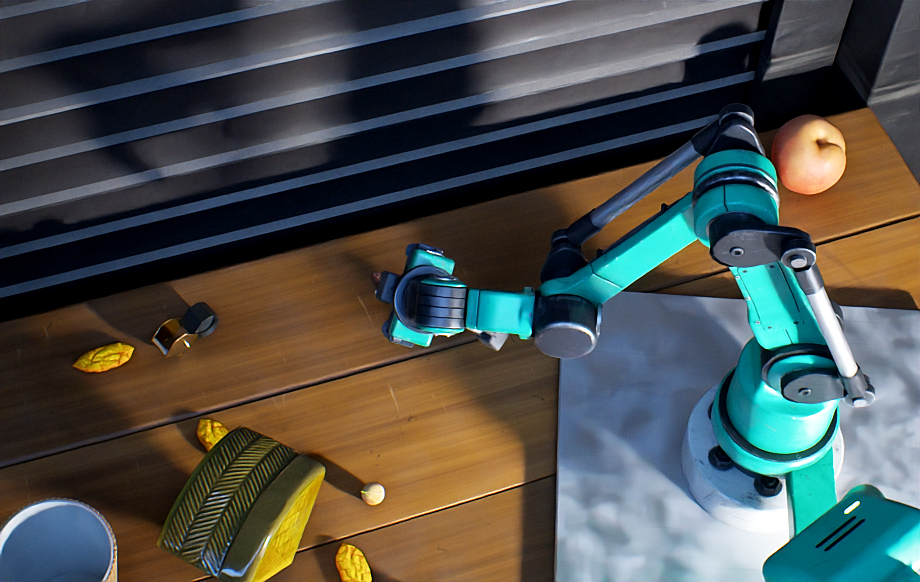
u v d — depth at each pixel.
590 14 1.684
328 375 1.495
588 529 1.420
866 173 1.746
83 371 1.457
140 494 1.388
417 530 1.408
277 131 1.621
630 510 1.438
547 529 1.427
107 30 1.419
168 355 1.467
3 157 1.481
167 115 1.535
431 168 1.772
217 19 1.457
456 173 1.795
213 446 1.333
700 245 1.653
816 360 1.290
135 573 1.340
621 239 1.260
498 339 1.376
